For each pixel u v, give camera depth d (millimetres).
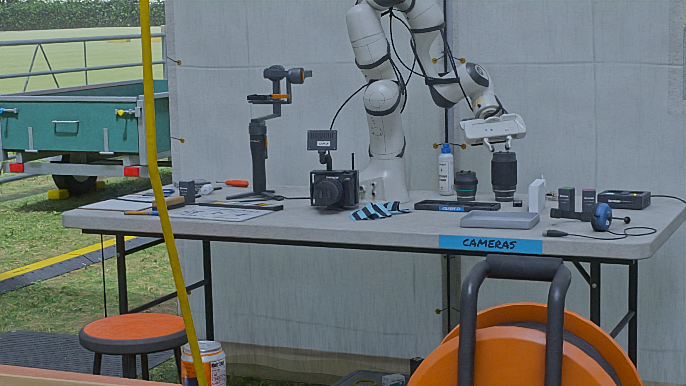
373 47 3916
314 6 4417
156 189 1269
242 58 4560
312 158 4503
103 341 3526
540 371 1290
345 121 4431
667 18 3943
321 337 4590
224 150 4644
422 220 3647
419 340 4435
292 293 4613
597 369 1276
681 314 4054
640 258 3233
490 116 4055
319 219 3709
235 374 4727
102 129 8222
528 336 1292
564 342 1285
